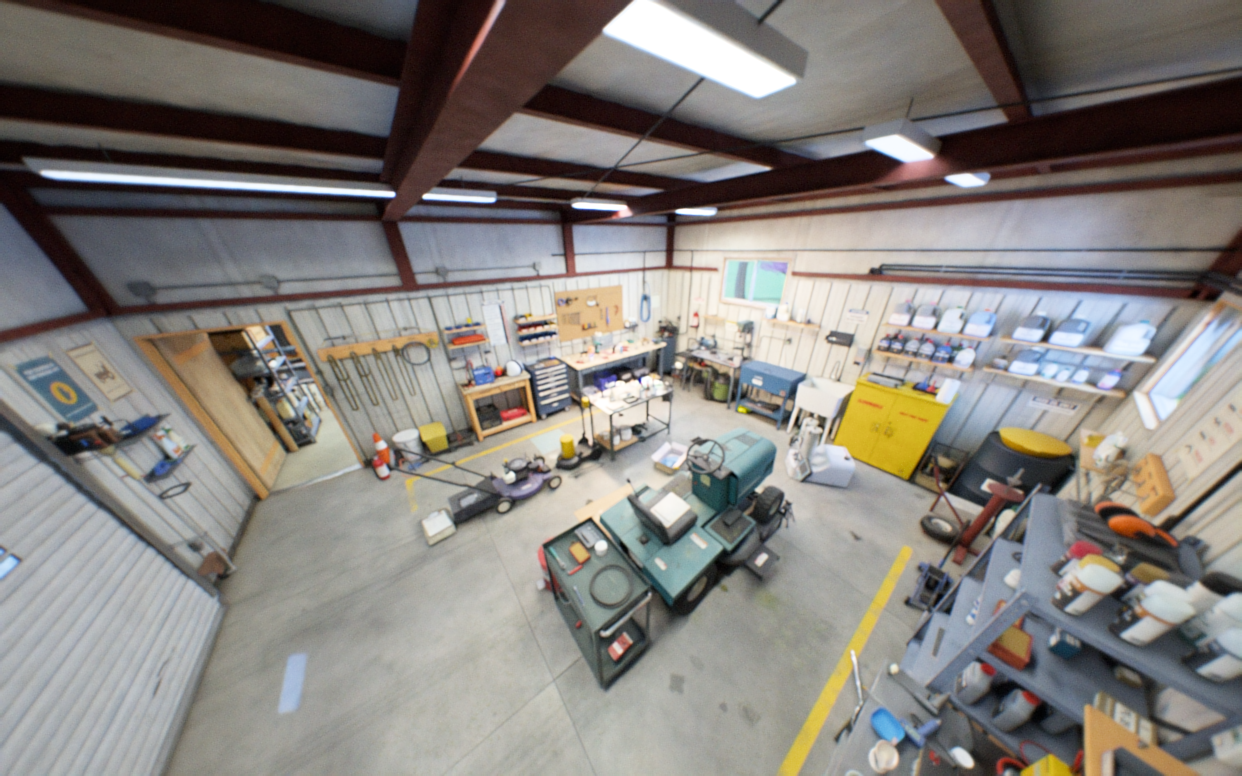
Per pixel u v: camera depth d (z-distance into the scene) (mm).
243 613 2588
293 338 3425
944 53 1068
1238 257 2138
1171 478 1633
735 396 5662
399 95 1035
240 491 3522
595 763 1798
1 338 1862
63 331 2295
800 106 1442
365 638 2402
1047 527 1362
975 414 3467
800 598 2604
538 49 516
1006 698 1296
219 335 3897
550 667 2213
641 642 2221
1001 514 3023
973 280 3143
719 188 2671
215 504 3093
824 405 4231
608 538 2205
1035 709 1345
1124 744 920
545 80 613
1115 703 1069
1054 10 872
